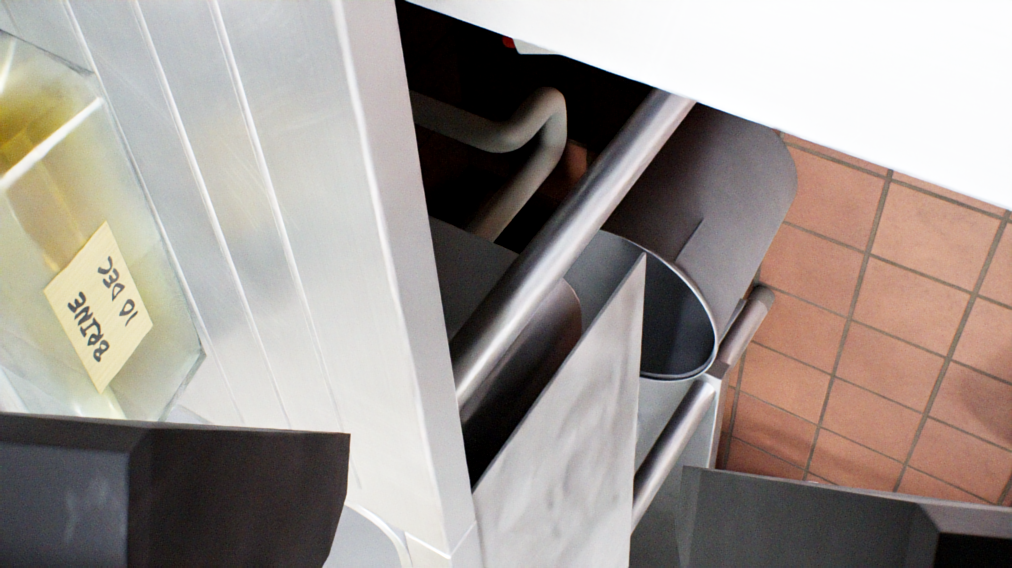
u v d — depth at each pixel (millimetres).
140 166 724
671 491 2069
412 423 767
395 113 578
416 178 622
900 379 1861
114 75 660
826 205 1687
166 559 110
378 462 849
